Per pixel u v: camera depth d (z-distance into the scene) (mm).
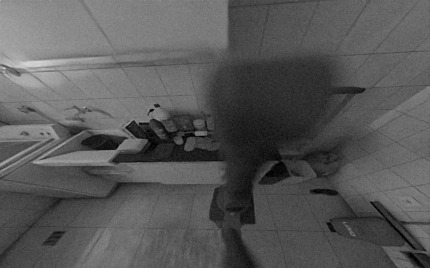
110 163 821
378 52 588
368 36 537
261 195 1359
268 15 484
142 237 1109
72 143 1031
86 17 339
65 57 426
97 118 1010
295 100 68
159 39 380
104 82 735
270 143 98
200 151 816
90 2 315
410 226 823
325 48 576
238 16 487
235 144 95
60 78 716
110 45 394
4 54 611
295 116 73
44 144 927
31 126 953
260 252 991
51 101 863
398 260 885
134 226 1180
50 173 936
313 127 81
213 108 73
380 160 973
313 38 545
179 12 329
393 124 893
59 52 413
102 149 1117
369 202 1055
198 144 863
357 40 549
